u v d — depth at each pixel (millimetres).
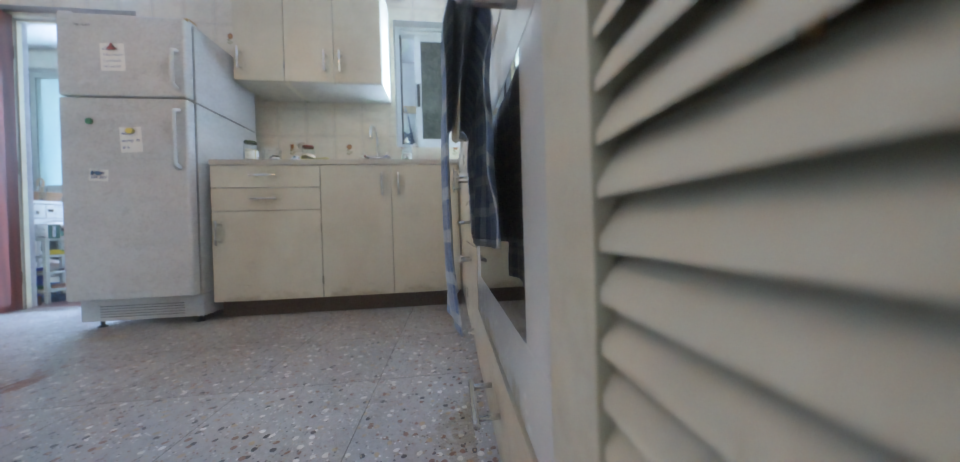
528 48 259
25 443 706
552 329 213
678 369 104
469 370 1006
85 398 898
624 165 131
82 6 2073
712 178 98
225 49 2181
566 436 192
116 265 1539
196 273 1607
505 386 418
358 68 1976
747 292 82
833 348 61
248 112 2069
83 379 1021
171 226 1569
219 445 680
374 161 1777
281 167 1721
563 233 187
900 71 50
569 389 184
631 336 133
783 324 71
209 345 1305
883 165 57
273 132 2220
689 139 96
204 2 2163
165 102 1564
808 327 66
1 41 2009
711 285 94
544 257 232
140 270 1552
